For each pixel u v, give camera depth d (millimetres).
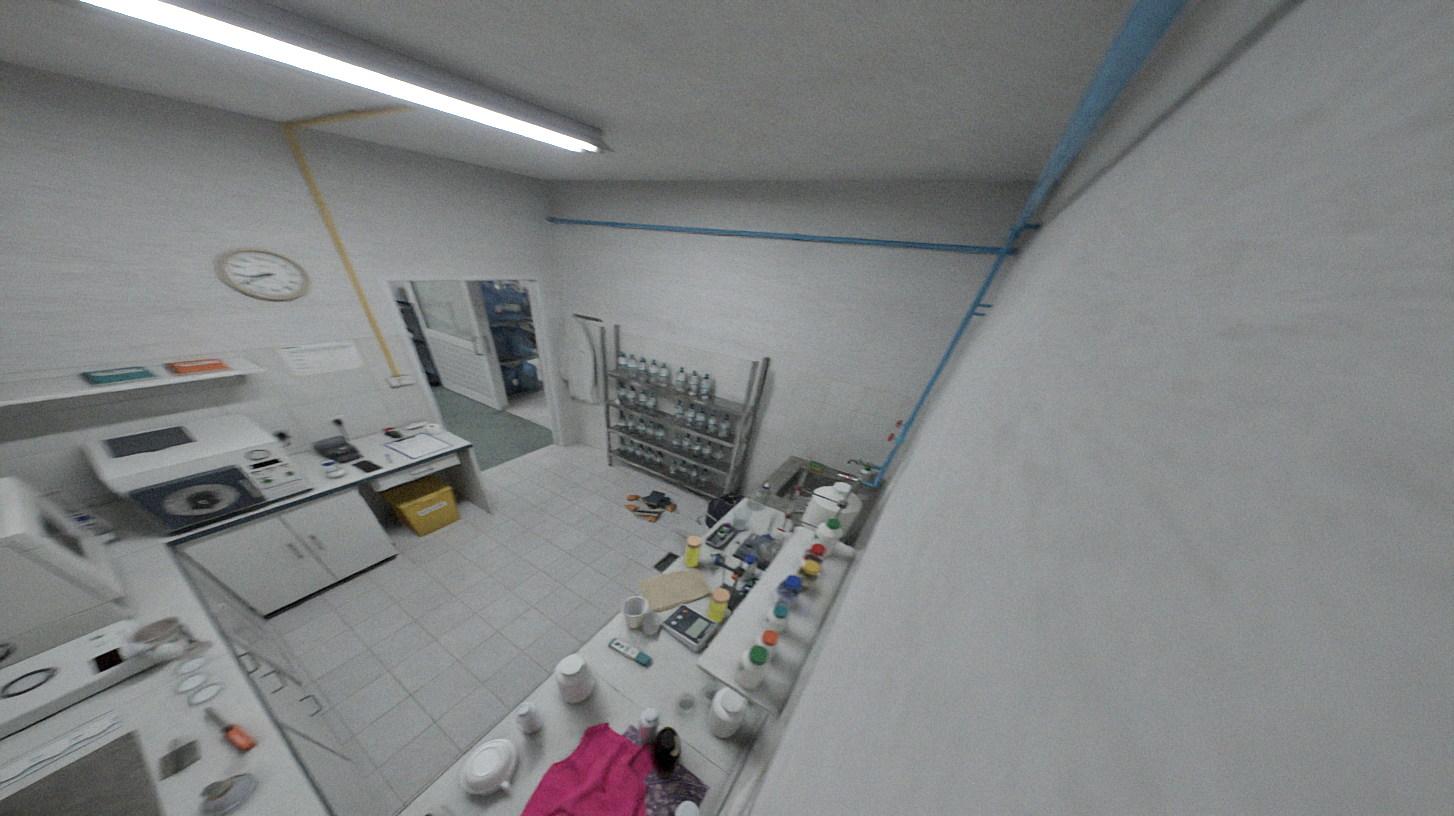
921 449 951
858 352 2093
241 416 1861
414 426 2545
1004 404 333
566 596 2292
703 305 2456
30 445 1495
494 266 2590
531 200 2591
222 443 1638
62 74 1243
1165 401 120
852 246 1860
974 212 1573
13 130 1223
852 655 384
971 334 1745
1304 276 93
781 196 1915
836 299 2018
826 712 357
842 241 1817
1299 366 82
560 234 2789
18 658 1092
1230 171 161
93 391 1405
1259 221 123
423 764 1524
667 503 3150
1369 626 51
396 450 2288
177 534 1576
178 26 673
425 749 1568
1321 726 51
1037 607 126
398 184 2016
